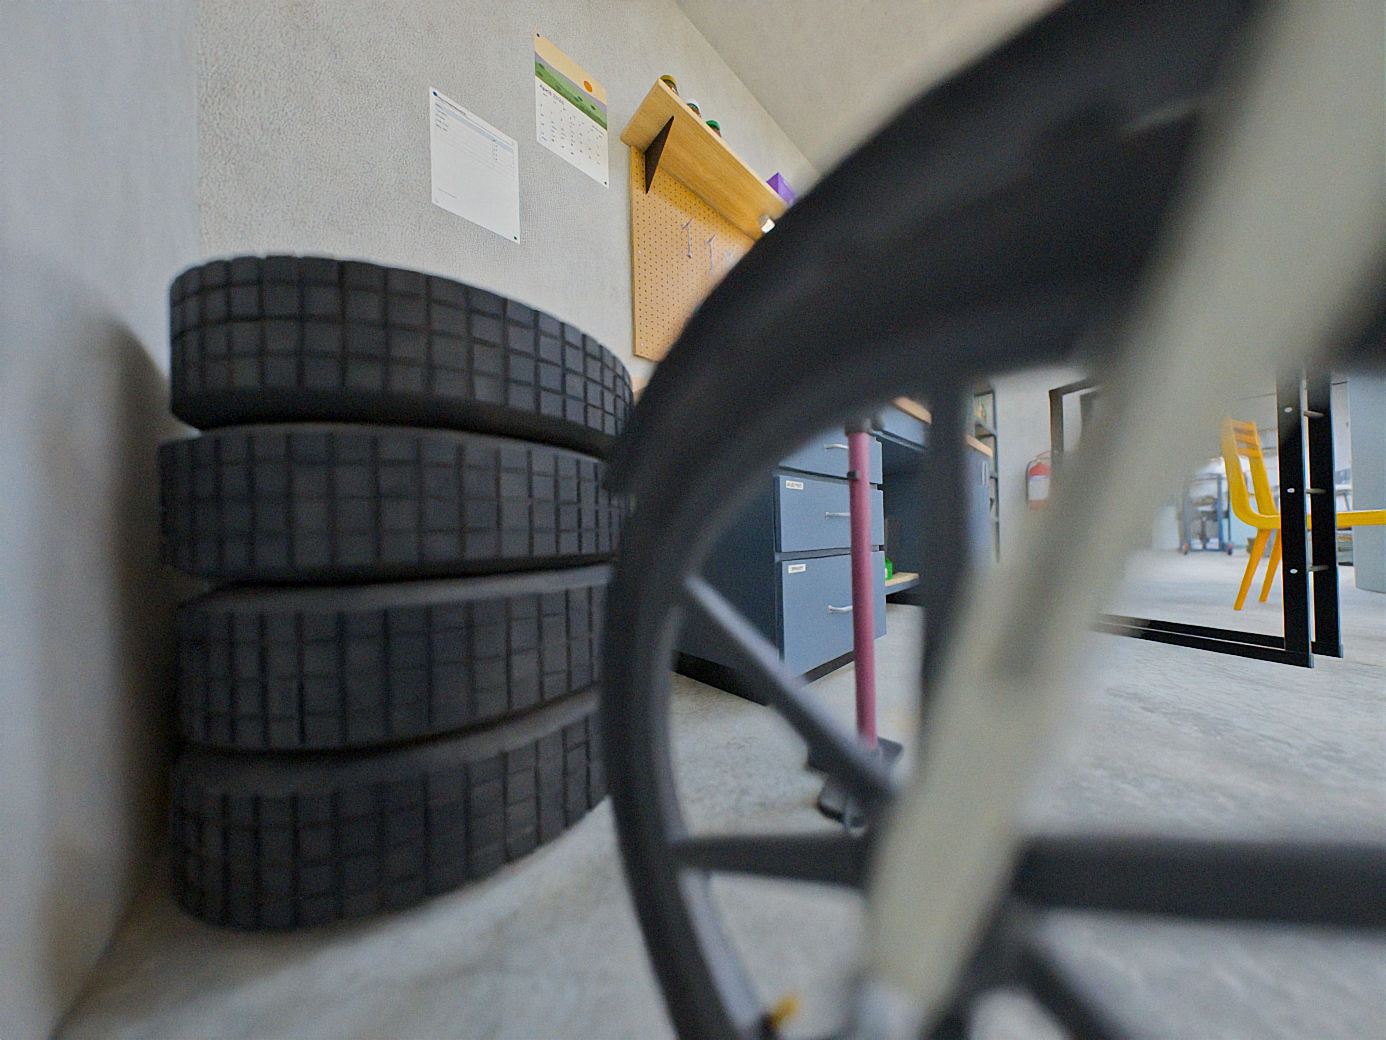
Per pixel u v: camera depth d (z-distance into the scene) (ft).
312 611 1.304
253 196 2.545
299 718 1.303
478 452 1.521
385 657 1.360
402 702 1.374
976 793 0.299
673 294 4.879
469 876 1.465
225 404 1.391
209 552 1.321
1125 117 0.338
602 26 4.354
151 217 1.776
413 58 3.152
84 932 1.227
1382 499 6.973
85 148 1.314
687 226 4.914
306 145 2.719
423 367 1.430
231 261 1.320
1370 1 0.183
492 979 1.202
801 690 0.658
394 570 1.433
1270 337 0.206
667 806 0.922
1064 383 10.638
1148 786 2.011
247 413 1.421
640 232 4.554
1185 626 4.756
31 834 1.030
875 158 0.493
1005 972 0.389
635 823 0.927
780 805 1.941
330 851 1.306
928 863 0.322
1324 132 0.190
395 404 1.428
